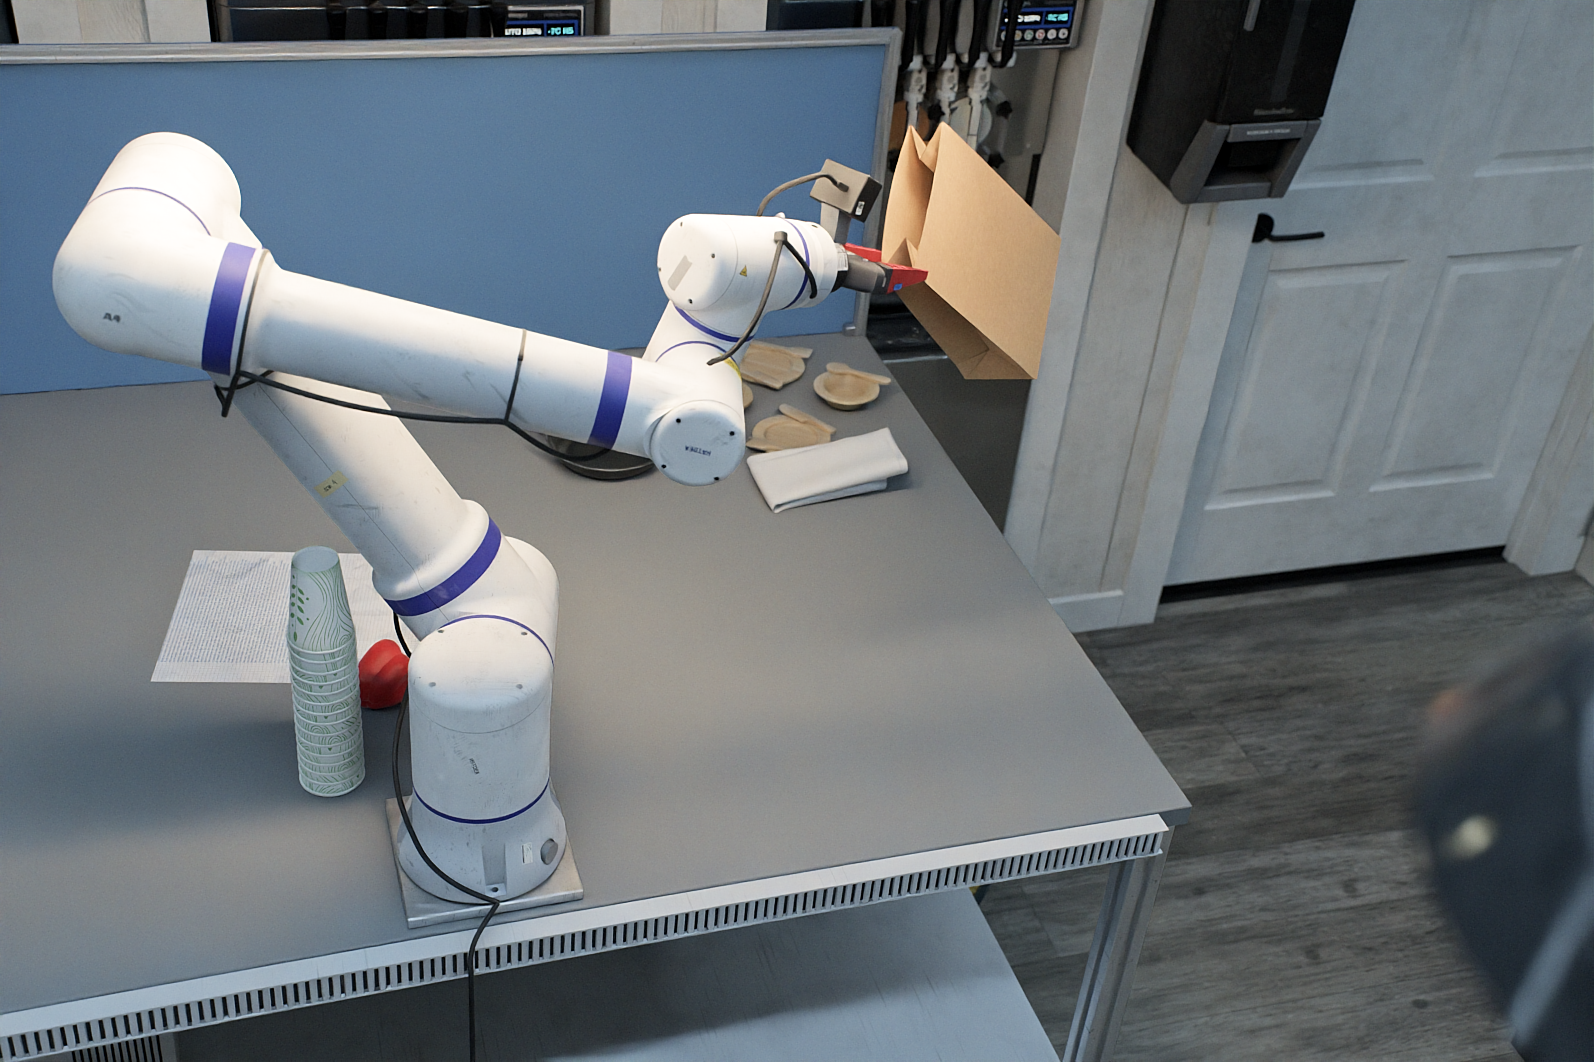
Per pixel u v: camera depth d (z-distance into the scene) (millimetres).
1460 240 3907
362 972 2035
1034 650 2596
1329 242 3807
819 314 3305
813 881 2191
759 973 2917
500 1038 2775
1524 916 404
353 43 2770
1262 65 3069
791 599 2650
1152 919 3413
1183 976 3304
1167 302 3678
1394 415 4159
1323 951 3384
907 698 2484
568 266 3098
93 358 2945
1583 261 4043
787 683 2490
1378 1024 3253
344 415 1970
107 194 1781
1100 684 2543
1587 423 4226
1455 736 458
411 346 1773
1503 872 414
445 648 2021
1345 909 3478
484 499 2801
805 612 2627
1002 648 2593
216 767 2271
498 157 2949
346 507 2020
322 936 2060
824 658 2542
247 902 2094
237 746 2305
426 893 2103
